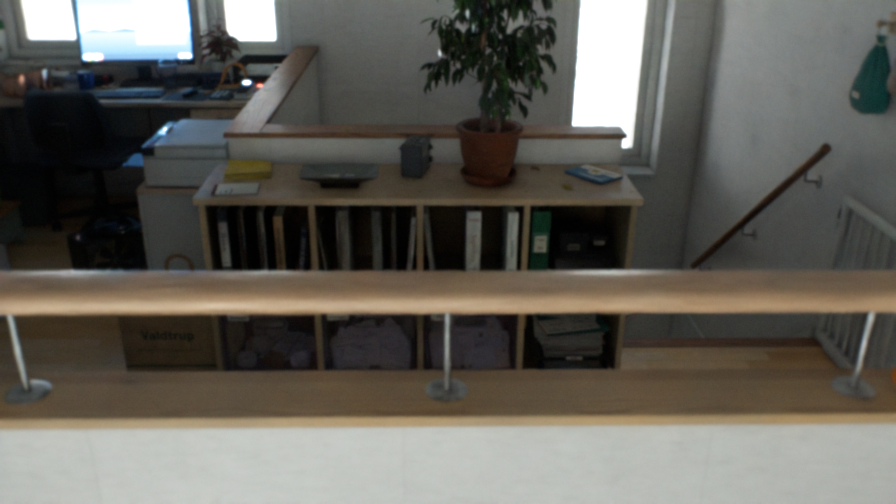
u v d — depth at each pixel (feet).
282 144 9.994
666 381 4.911
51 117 13.310
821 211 11.380
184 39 14.594
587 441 4.705
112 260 12.345
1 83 13.829
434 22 8.431
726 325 14.968
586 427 4.667
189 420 4.515
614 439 4.705
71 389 4.763
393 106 16.079
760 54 13.441
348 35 15.525
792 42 12.272
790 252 12.346
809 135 11.732
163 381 4.851
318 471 4.736
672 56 15.846
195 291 4.367
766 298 4.419
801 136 11.981
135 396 4.704
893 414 4.630
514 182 9.484
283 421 4.533
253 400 4.680
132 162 11.452
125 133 16.144
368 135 9.966
